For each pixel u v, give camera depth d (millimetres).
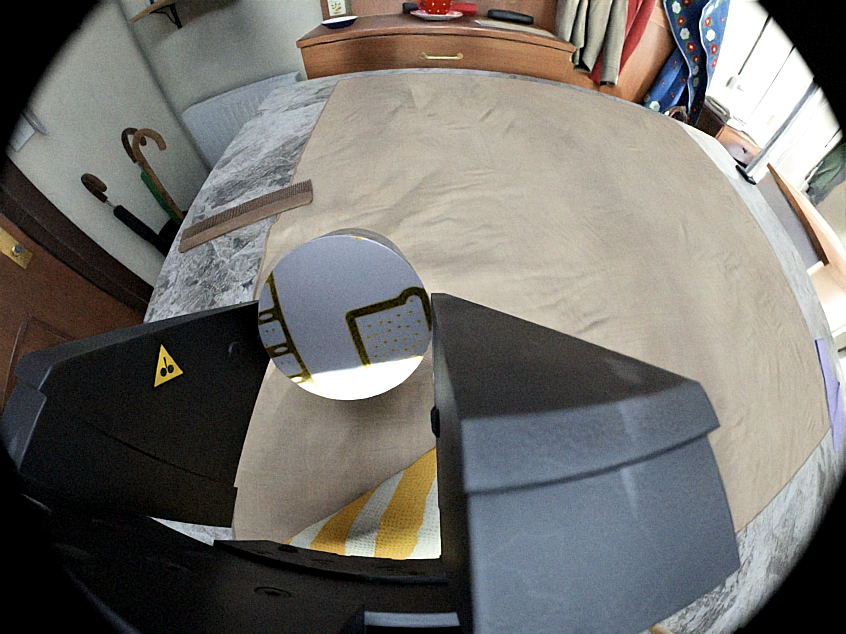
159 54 480
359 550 112
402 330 93
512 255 229
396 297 88
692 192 303
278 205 250
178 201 893
